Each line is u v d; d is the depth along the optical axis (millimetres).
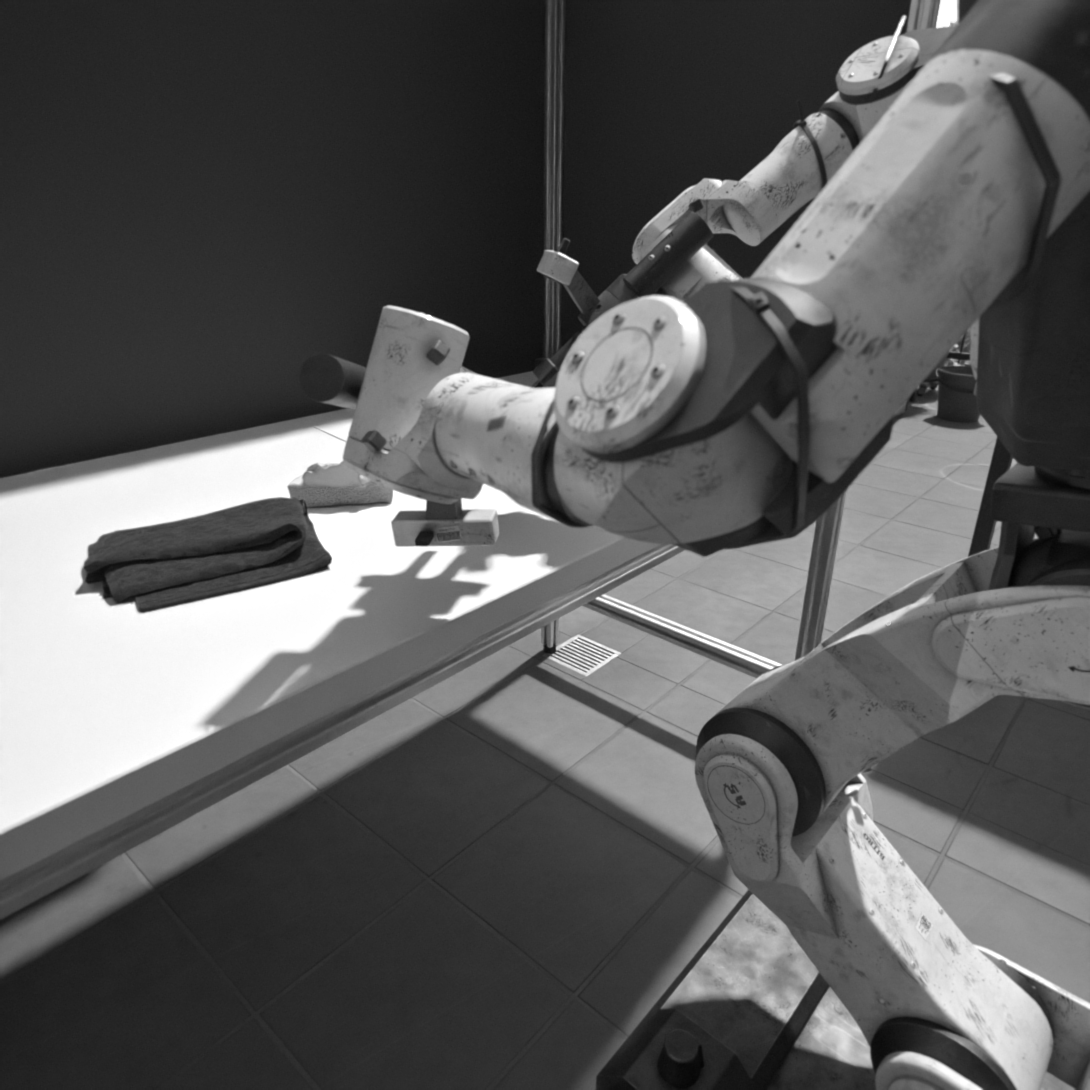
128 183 1061
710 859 1402
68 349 1062
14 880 479
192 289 1162
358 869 1374
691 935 1254
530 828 1468
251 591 741
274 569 770
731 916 1066
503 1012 1132
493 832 1458
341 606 715
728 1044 897
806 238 331
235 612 702
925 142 311
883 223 311
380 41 1277
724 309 331
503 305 1640
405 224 1407
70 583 754
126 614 697
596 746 1694
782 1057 897
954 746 1704
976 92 305
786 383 314
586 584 859
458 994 1157
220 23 1093
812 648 1504
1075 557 575
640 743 1705
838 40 1209
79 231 1034
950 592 691
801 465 337
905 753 1681
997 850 1427
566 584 813
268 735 580
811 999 958
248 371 1261
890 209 311
